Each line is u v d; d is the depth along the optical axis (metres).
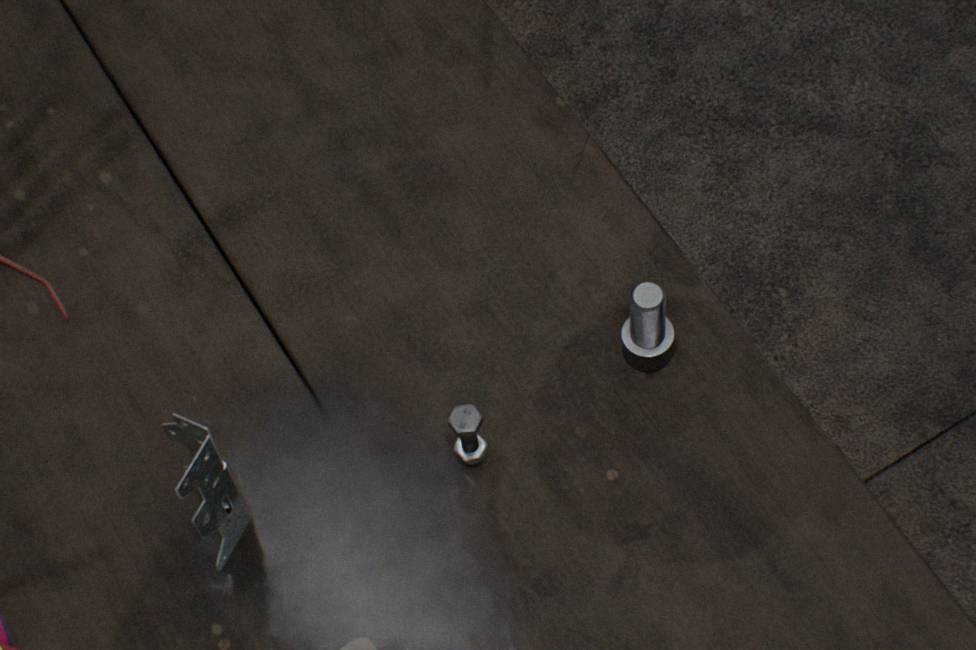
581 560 1.066
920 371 2.102
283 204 1.190
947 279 2.153
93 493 1.104
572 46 2.339
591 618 1.050
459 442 1.093
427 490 1.091
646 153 2.259
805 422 1.097
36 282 1.174
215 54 1.248
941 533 2.011
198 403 1.128
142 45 1.255
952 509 2.023
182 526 1.091
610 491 1.085
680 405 1.107
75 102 1.237
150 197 1.198
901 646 1.031
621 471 1.090
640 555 1.065
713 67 2.311
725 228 2.203
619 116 2.286
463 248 1.167
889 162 2.231
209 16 1.263
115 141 1.220
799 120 2.267
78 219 1.194
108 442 1.119
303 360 1.137
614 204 1.174
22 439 1.124
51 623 1.068
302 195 1.192
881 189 2.215
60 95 1.240
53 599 1.075
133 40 1.258
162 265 1.174
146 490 1.103
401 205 1.184
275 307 1.155
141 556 1.084
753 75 2.302
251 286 1.164
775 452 1.089
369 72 1.233
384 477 1.096
